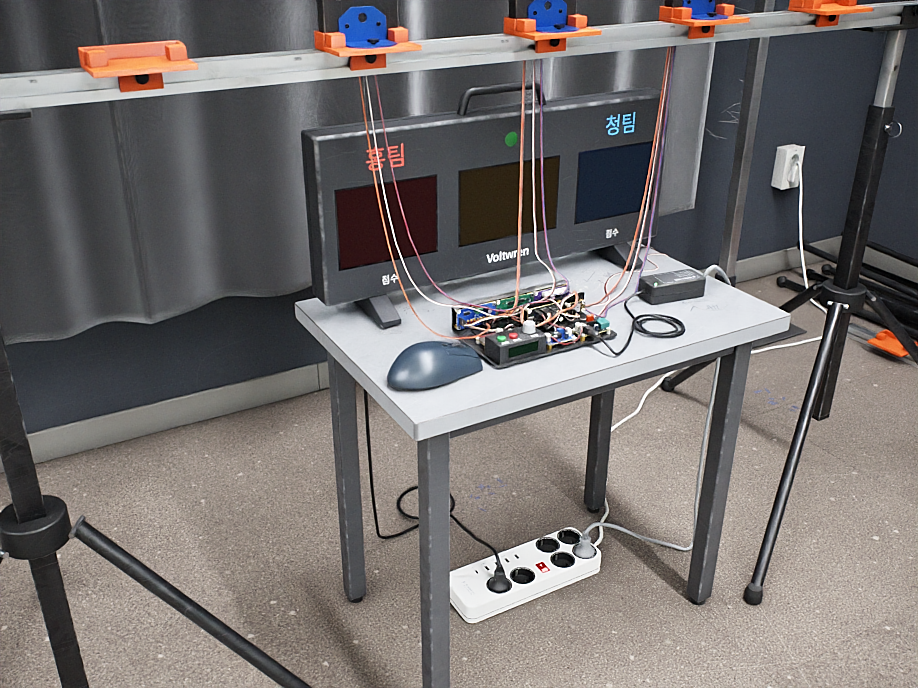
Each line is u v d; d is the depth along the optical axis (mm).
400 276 1311
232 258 1783
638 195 1476
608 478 1925
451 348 1149
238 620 1549
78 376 1948
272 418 2140
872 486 1901
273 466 1963
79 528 1098
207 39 1598
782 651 1488
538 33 1138
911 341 1777
